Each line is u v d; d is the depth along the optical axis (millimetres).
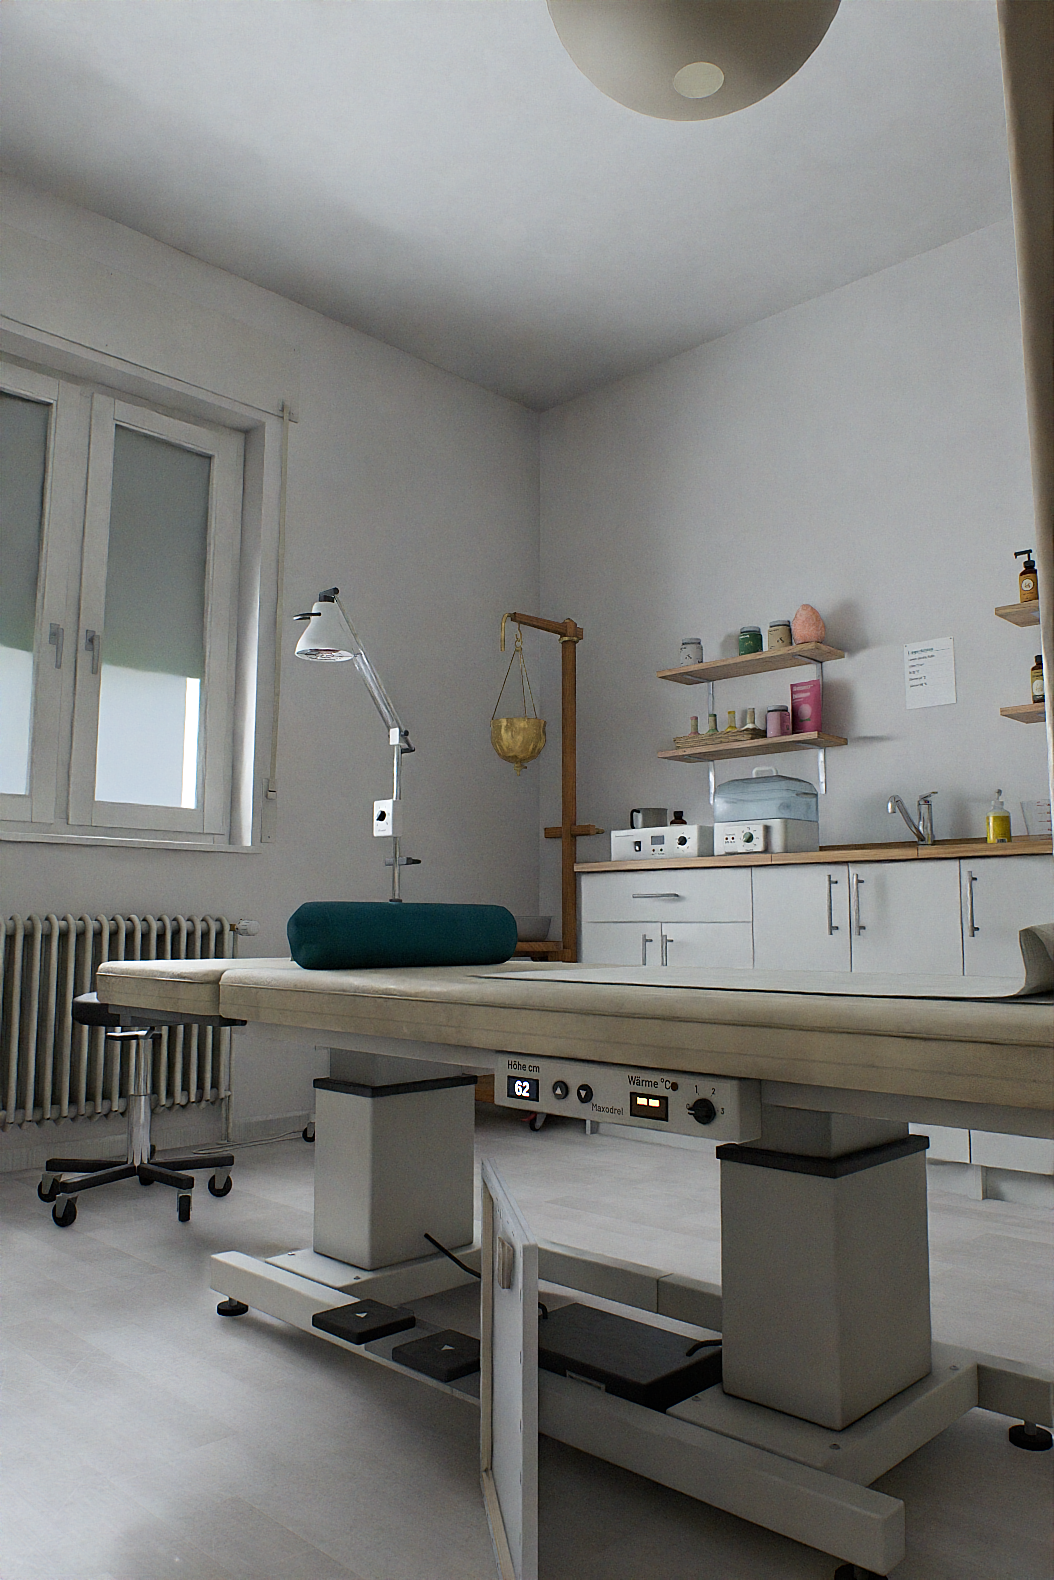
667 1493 1377
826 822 3870
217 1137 3607
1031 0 80
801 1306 1370
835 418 3986
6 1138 3154
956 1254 2378
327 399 4197
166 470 3855
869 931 3105
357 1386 1700
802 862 3226
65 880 3342
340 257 3846
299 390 4094
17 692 3429
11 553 3450
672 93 1968
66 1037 3181
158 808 3697
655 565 4502
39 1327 1930
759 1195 1425
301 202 3544
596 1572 1205
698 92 2211
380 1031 1611
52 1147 3231
